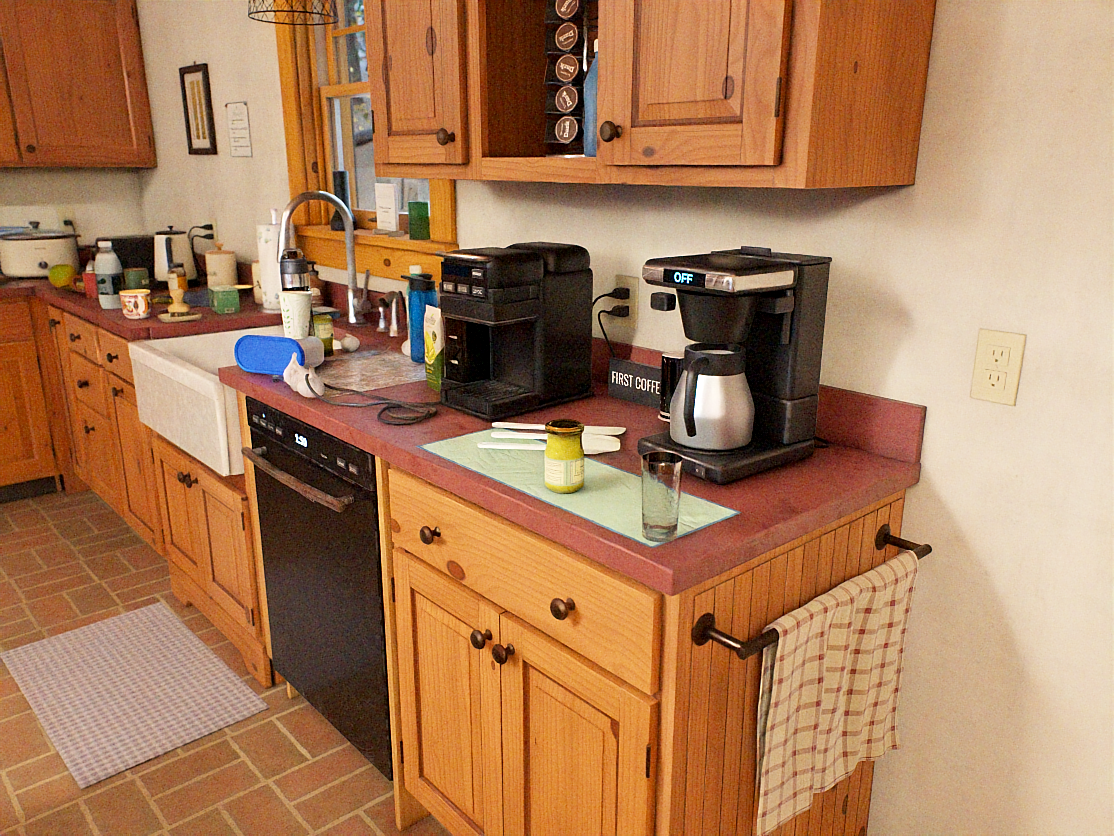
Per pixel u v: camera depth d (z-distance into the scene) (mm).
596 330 2076
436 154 1866
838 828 1653
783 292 1430
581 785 1387
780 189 1633
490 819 1624
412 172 1981
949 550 1514
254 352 2124
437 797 1770
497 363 1897
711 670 1257
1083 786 1421
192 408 2367
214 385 2213
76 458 3708
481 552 1482
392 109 1970
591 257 2043
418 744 1798
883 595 1356
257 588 2395
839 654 1312
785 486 1405
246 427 2240
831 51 1218
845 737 1413
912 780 1655
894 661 1426
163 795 2052
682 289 1397
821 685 1287
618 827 1334
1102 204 1250
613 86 1456
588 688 1328
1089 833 1428
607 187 1964
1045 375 1347
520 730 1492
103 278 3023
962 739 1562
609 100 1468
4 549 3341
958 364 1443
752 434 1535
